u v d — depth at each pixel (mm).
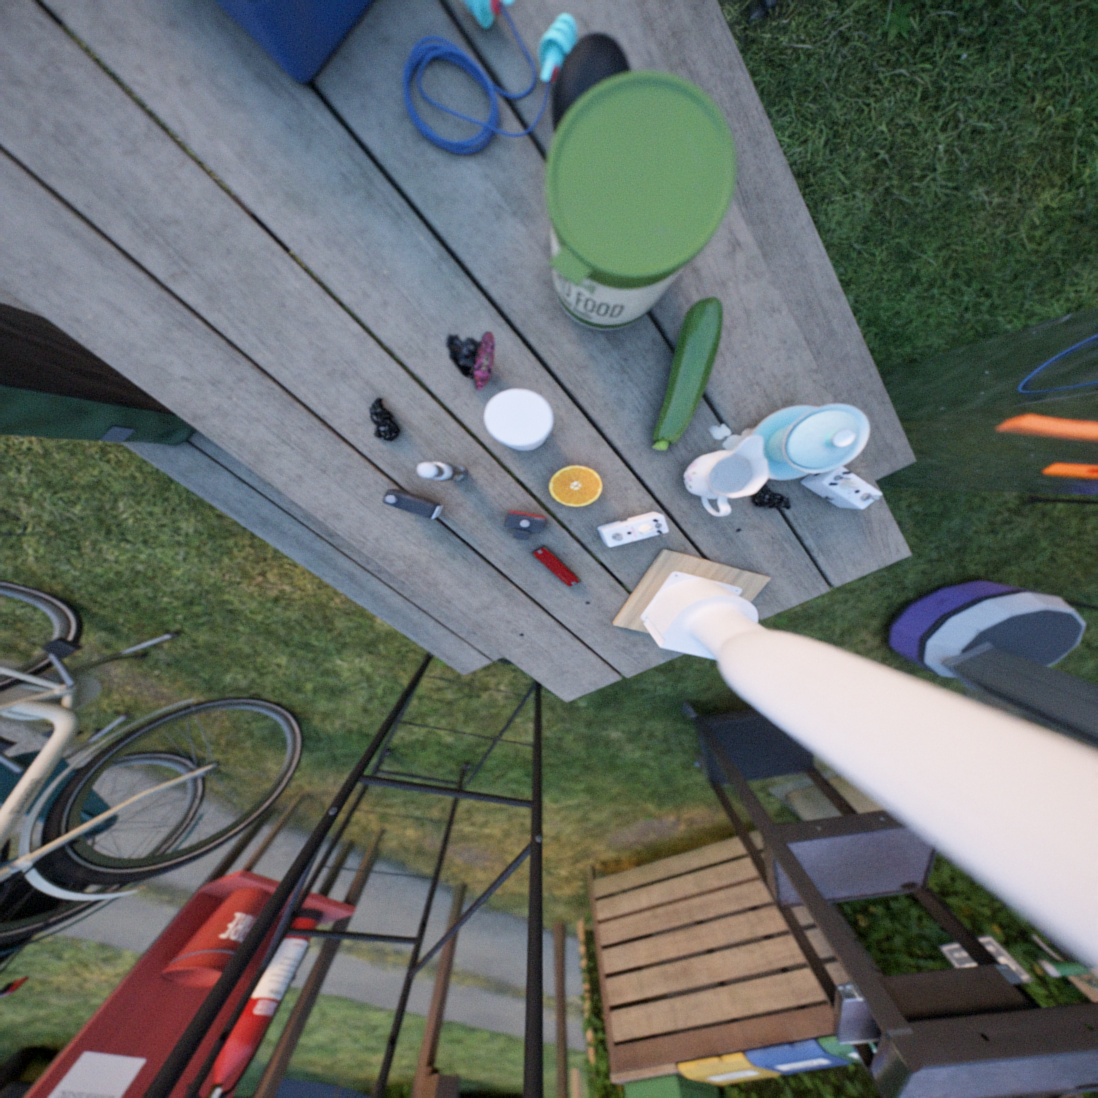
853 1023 784
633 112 213
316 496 421
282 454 398
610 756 1783
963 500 1205
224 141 286
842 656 193
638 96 210
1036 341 641
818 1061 1351
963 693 1658
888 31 730
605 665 561
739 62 465
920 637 1283
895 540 476
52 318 335
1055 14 720
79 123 279
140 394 560
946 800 121
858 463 426
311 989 1497
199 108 278
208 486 692
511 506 435
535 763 880
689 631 425
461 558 465
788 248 555
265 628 1355
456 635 884
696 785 1923
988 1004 659
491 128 280
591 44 226
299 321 343
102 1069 1079
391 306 340
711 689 1579
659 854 2253
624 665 561
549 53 258
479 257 325
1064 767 112
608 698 1593
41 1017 3055
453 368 365
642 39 270
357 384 369
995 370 671
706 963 1623
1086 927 90
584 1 261
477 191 305
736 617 379
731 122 490
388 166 297
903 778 133
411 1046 4040
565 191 228
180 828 1457
